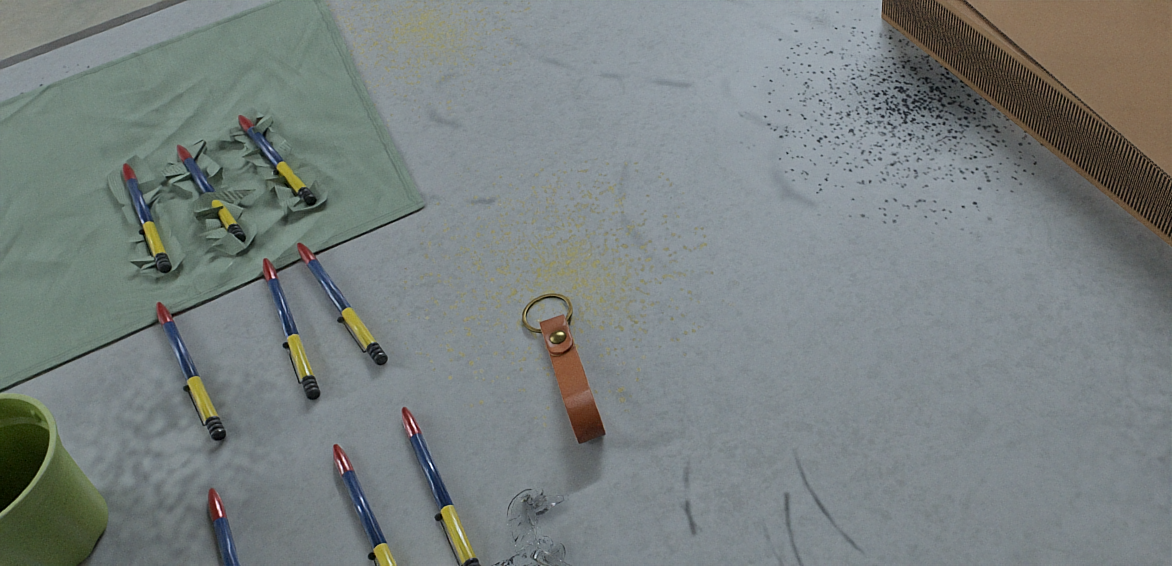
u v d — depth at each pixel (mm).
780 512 590
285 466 641
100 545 619
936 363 642
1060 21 736
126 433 669
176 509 630
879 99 796
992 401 622
